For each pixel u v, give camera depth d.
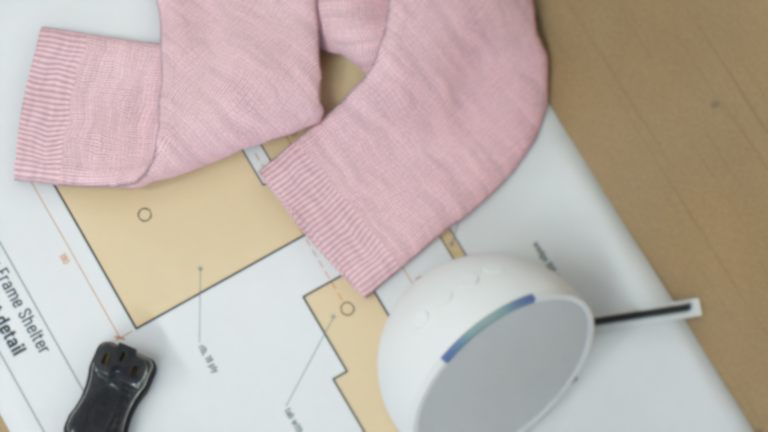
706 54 1.083
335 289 1.061
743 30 1.086
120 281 1.063
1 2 1.094
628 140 1.075
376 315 1.058
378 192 1.062
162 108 1.058
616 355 1.051
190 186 1.072
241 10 1.076
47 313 1.061
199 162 1.058
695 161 1.072
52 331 1.059
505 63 1.067
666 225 1.066
